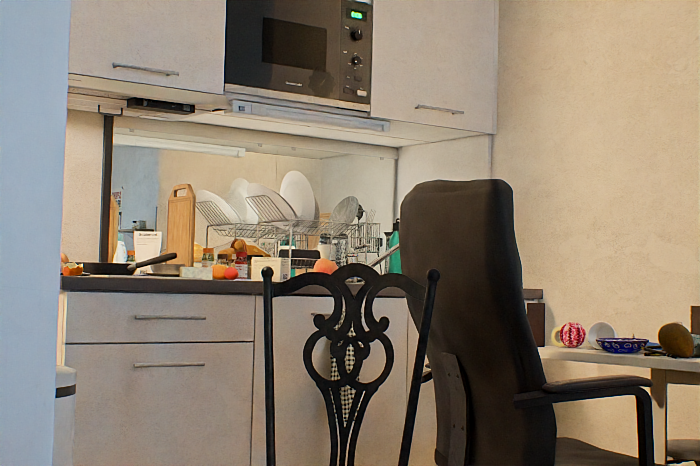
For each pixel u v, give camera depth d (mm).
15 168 766
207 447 3151
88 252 3857
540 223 3986
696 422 3387
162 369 3075
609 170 3730
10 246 762
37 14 779
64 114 789
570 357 2728
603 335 2884
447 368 2500
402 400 3582
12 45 768
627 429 3607
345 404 3356
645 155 3606
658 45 3586
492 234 2258
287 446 3313
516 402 2235
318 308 3396
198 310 3148
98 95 3302
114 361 2990
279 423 3298
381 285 2280
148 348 3051
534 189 4021
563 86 3928
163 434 3070
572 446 2709
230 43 3513
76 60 3203
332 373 3363
